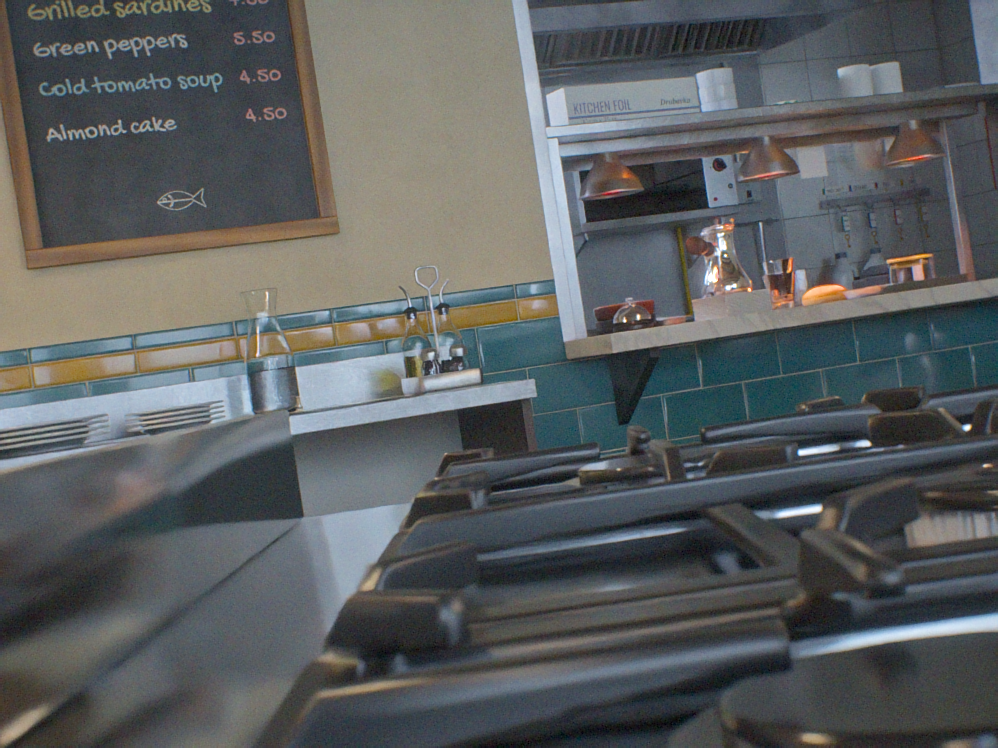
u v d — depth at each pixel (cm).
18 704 43.1
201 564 68.7
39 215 337.0
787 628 38.6
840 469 55.3
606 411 377.6
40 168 337.4
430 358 341.8
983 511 51.8
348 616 38.5
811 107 399.0
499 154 371.3
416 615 36.6
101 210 341.1
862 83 408.5
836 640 40.2
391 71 363.7
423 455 360.9
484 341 368.5
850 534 43.7
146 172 344.4
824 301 414.8
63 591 48.5
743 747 25.9
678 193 635.4
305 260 355.7
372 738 26.8
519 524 55.6
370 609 37.9
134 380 342.9
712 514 60.8
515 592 58.6
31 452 307.5
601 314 396.1
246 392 348.8
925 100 410.2
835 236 681.7
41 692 45.1
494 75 371.6
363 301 359.6
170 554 63.2
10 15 336.6
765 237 670.9
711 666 26.7
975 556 42.0
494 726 26.8
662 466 73.8
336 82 359.5
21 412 333.7
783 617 38.6
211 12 350.1
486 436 349.8
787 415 84.1
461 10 369.6
